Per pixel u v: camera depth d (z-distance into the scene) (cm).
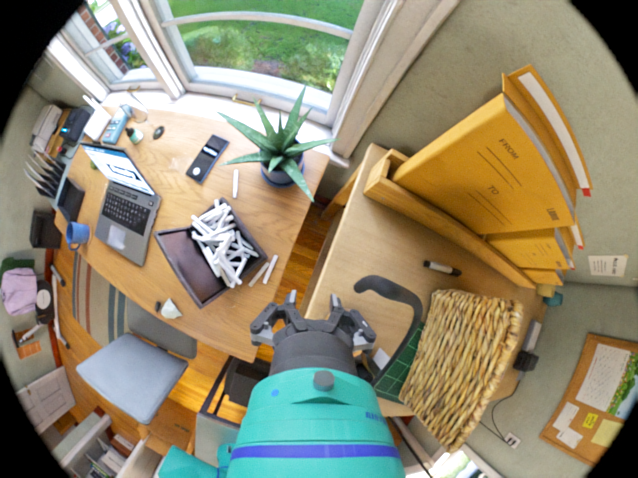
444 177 27.0
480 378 23.9
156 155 44.7
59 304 70.4
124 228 41.1
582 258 33.3
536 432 29.3
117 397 27.1
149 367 50.5
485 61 14.1
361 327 20.9
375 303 43.7
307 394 8.2
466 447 63.2
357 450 5.5
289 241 52.4
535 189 16.5
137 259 42.2
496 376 20.5
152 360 55.1
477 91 20.4
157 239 31.8
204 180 48.2
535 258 32.5
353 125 44.1
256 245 46.7
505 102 11.5
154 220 44.6
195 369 109.9
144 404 33.1
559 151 12.4
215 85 47.5
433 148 23.7
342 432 6.4
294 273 125.3
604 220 15.0
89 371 25.2
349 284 42.7
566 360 38.1
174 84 42.5
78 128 29.6
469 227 38.7
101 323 90.3
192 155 47.4
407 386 41.5
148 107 46.7
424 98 28.4
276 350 15.1
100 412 66.1
